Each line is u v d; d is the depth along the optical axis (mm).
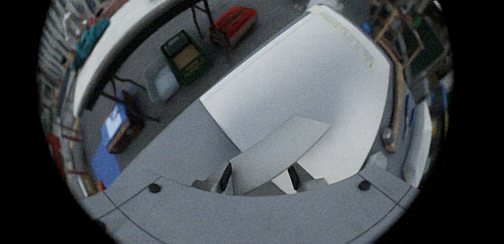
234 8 1054
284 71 145
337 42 165
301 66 147
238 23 945
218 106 131
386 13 987
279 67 148
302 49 159
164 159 105
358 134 100
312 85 135
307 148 64
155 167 99
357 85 130
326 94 129
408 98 92
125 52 306
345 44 163
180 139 118
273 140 99
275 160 72
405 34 669
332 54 154
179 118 129
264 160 79
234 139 115
